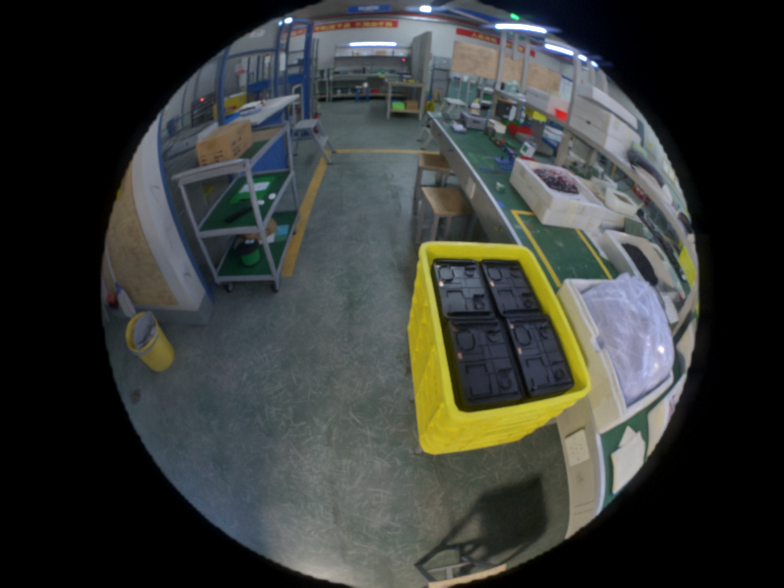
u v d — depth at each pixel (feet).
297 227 6.871
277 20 3.949
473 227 5.693
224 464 2.988
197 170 2.888
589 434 1.542
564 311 2.106
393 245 6.582
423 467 3.420
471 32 16.022
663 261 2.861
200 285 4.458
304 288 5.506
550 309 2.034
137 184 2.199
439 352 1.641
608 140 2.906
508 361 1.696
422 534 2.678
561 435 1.922
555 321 1.959
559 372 1.642
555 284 2.502
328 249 6.347
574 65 2.764
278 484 2.994
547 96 4.129
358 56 18.208
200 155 3.136
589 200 3.359
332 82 20.002
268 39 4.697
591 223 3.231
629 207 3.229
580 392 1.462
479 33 15.999
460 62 5.939
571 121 3.665
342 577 1.870
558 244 2.979
